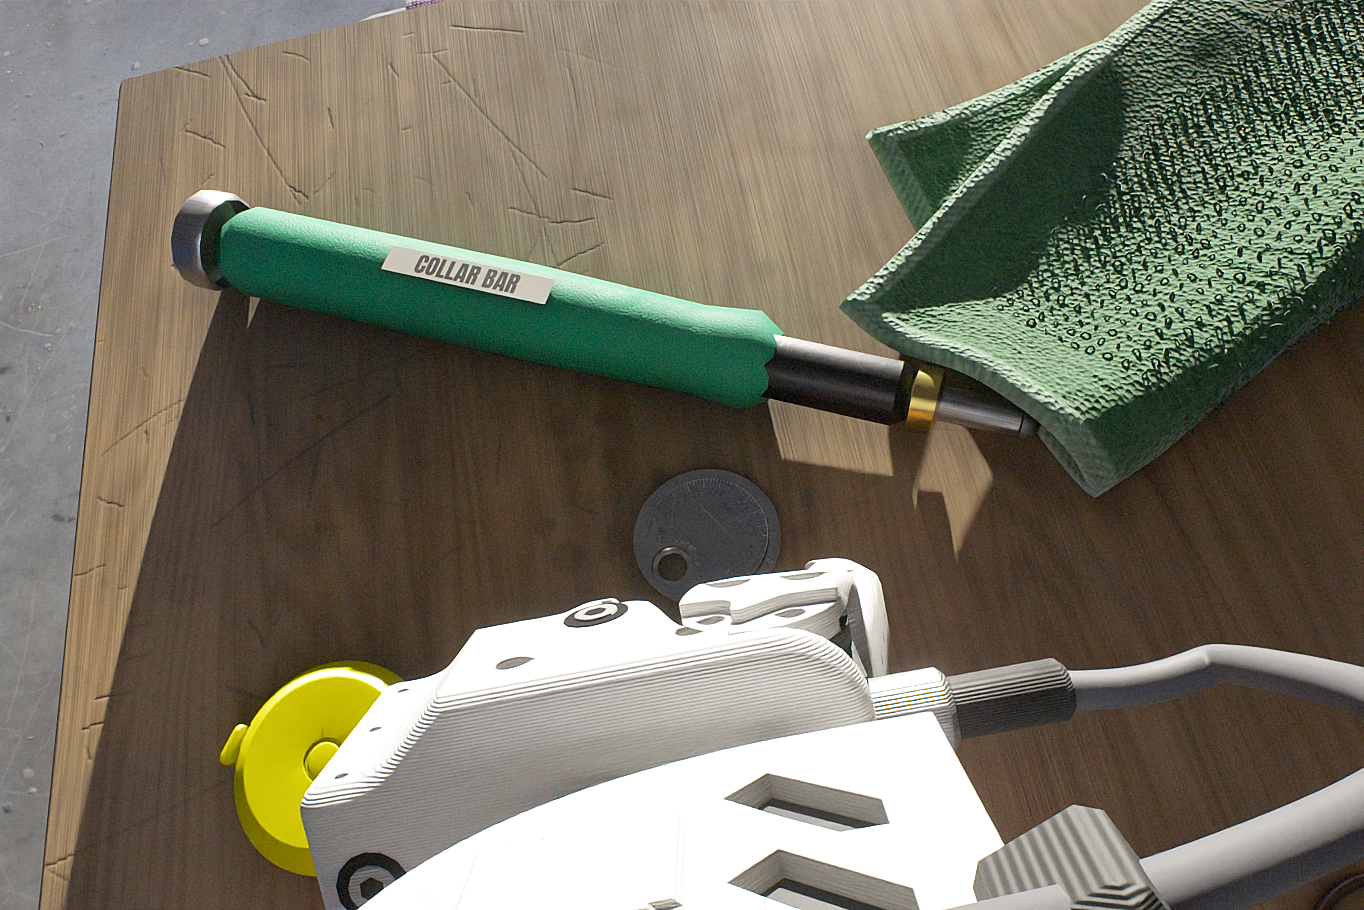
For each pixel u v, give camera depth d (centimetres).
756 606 12.5
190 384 32.3
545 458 29.3
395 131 35.6
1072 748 23.9
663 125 33.9
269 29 168.5
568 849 9.3
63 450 138.6
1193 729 23.7
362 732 13.3
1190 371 25.3
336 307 30.9
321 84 37.1
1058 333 27.0
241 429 31.2
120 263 34.9
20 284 152.7
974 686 13.5
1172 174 29.1
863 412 26.9
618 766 11.5
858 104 33.0
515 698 11.5
